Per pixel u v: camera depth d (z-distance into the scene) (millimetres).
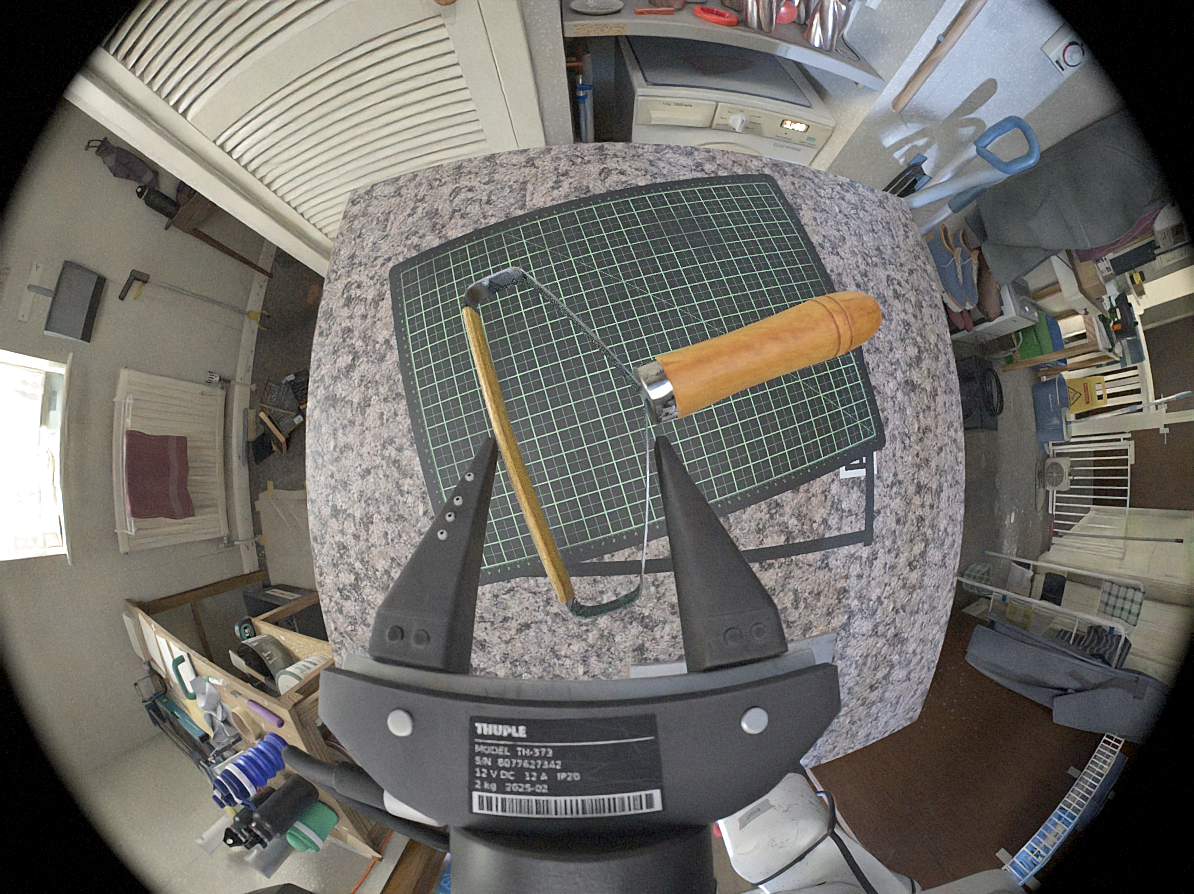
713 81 500
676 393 116
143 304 538
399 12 214
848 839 121
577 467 401
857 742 363
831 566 388
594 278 413
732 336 118
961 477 385
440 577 82
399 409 414
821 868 107
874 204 414
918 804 271
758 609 76
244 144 326
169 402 718
